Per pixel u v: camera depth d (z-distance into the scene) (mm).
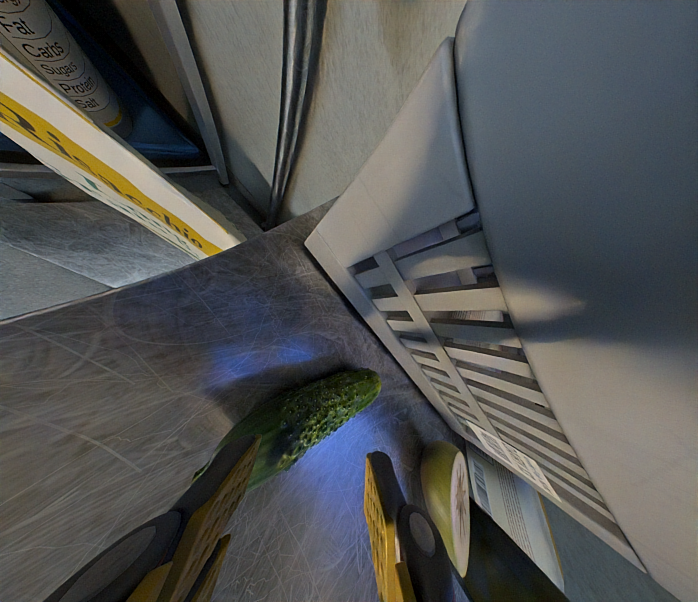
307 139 448
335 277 150
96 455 88
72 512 87
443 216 63
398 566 53
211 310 107
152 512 96
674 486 98
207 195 719
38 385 82
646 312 55
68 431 85
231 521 111
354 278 136
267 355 124
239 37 411
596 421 94
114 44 672
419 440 237
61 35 481
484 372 126
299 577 134
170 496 98
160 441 96
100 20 647
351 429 166
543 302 65
